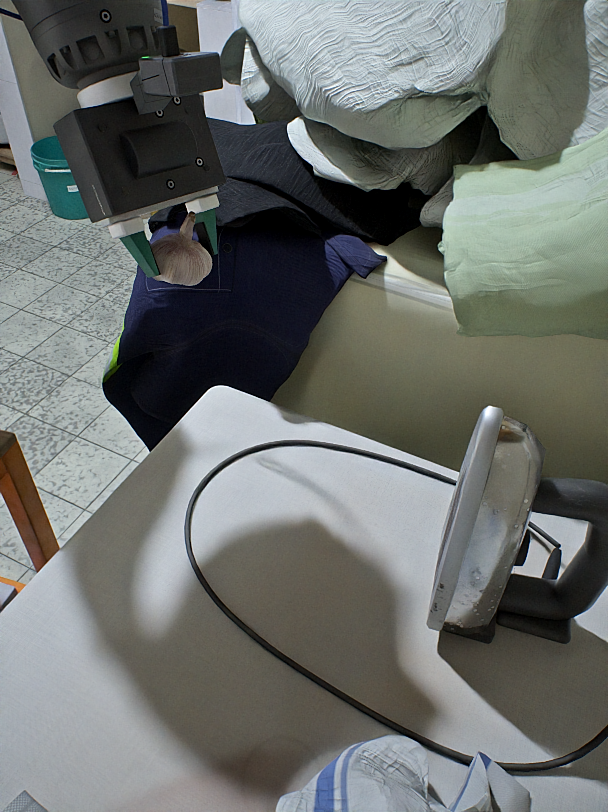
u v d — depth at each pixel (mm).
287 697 555
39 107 2746
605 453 784
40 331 2274
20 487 1086
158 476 726
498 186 711
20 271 2542
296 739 531
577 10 712
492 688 565
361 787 478
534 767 516
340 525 684
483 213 676
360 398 893
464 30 700
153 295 849
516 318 639
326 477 731
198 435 773
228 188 771
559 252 614
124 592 622
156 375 912
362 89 717
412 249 822
